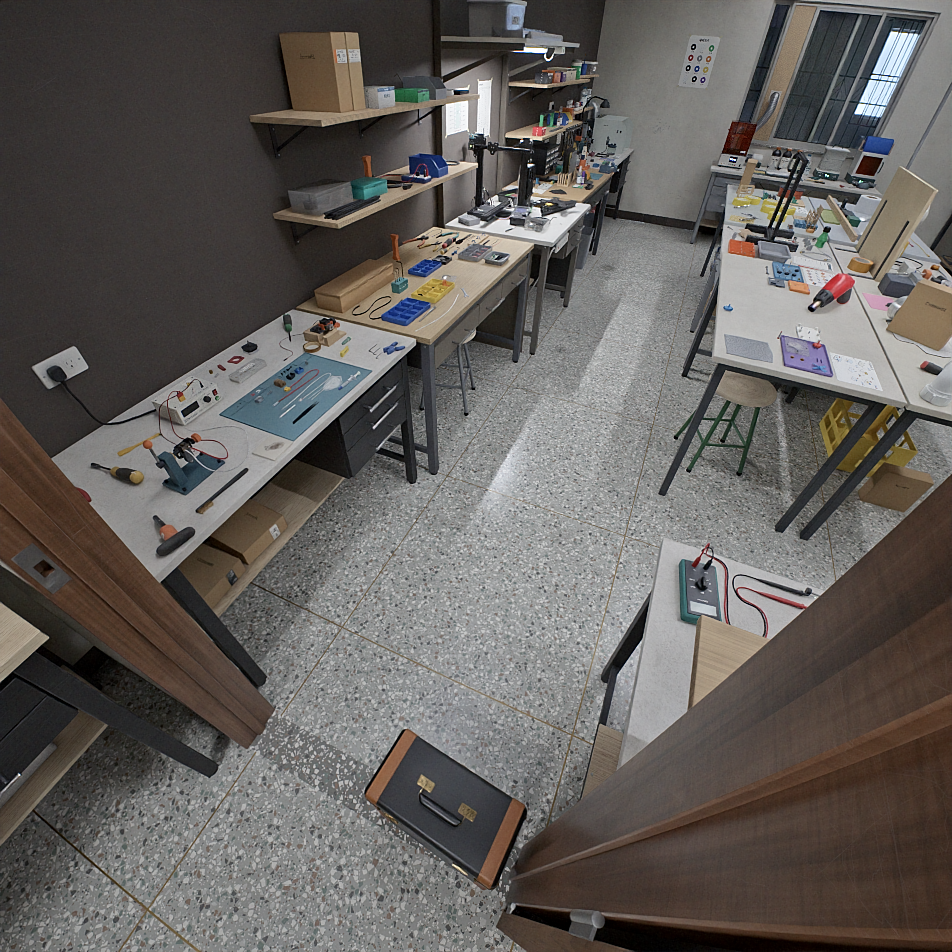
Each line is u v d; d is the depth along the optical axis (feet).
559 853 1.944
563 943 1.448
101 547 2.470
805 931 0.482
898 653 0.454
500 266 7.364
